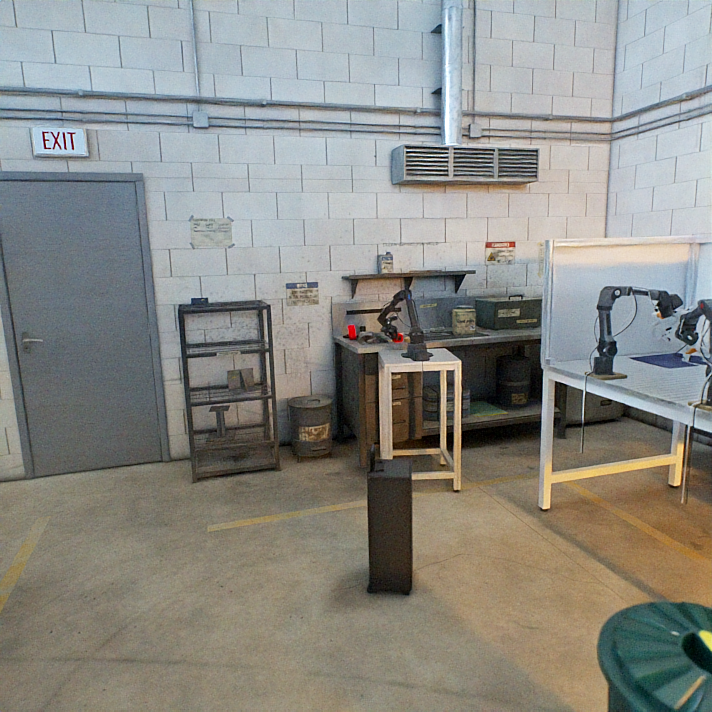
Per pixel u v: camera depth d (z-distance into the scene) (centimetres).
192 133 387.7
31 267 372.5
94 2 357.2
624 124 472.8
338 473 388.0
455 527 306.8
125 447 410.8
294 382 440.8
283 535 303.6
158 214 390.1
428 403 424.2
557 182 480.3
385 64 419.1
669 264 323.2
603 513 317.9
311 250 426.7
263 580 261.7
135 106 374.3
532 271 488.2
